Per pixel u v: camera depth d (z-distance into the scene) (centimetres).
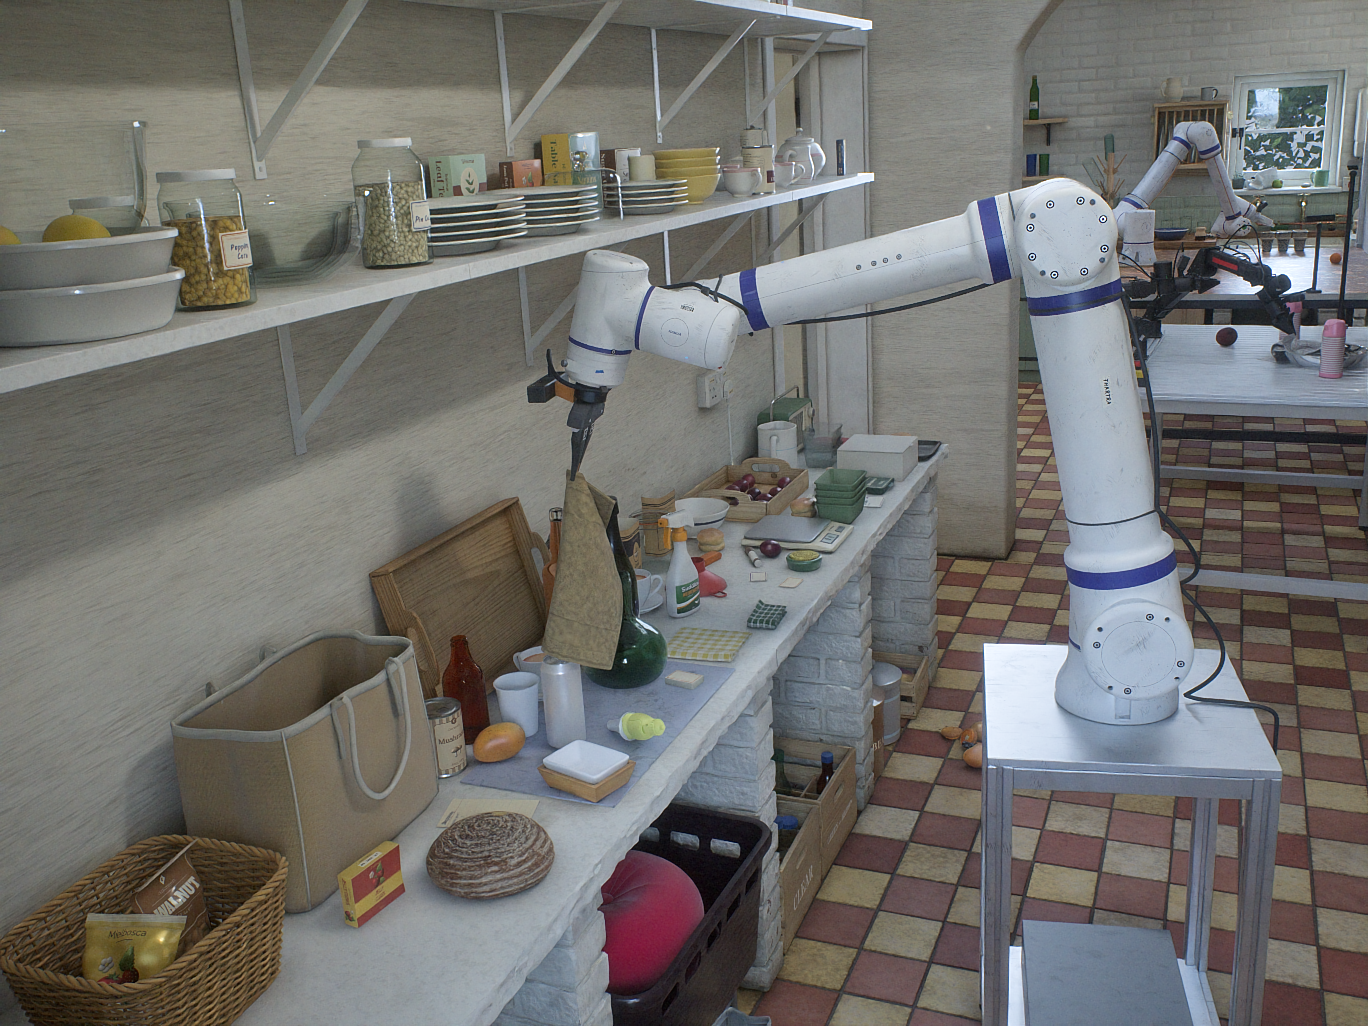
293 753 169.2
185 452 180.9
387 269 180.3
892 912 299.3
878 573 408.8
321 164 204.0
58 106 158.1
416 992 158.0
